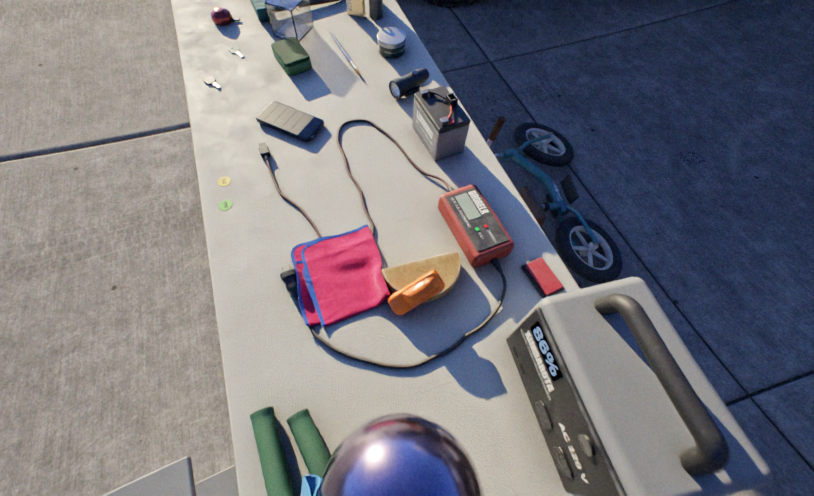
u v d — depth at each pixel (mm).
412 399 543
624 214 1623
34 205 1586
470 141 796
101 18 2226
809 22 2294
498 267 630
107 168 1692
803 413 1250
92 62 2038
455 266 619
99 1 2304
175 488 504
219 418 1201
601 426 382
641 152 1802
